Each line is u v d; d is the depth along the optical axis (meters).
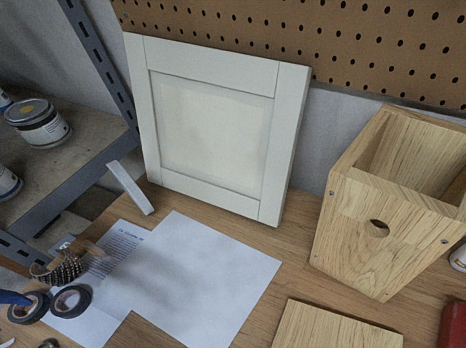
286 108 0.366
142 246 0.486
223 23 0.345
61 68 0.598
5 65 0.688
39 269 0.436
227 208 0.514
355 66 0.319
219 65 0.371
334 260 0.397
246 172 0.458
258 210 0.485
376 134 0.296
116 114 0.651
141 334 0.403
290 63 0.334
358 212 0.287
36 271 0.429
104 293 0.439
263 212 0.483
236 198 0.491
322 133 0.440
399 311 0.409
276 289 0.435
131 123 0.580
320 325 0.384
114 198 1.049
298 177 0.551
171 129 0.474
